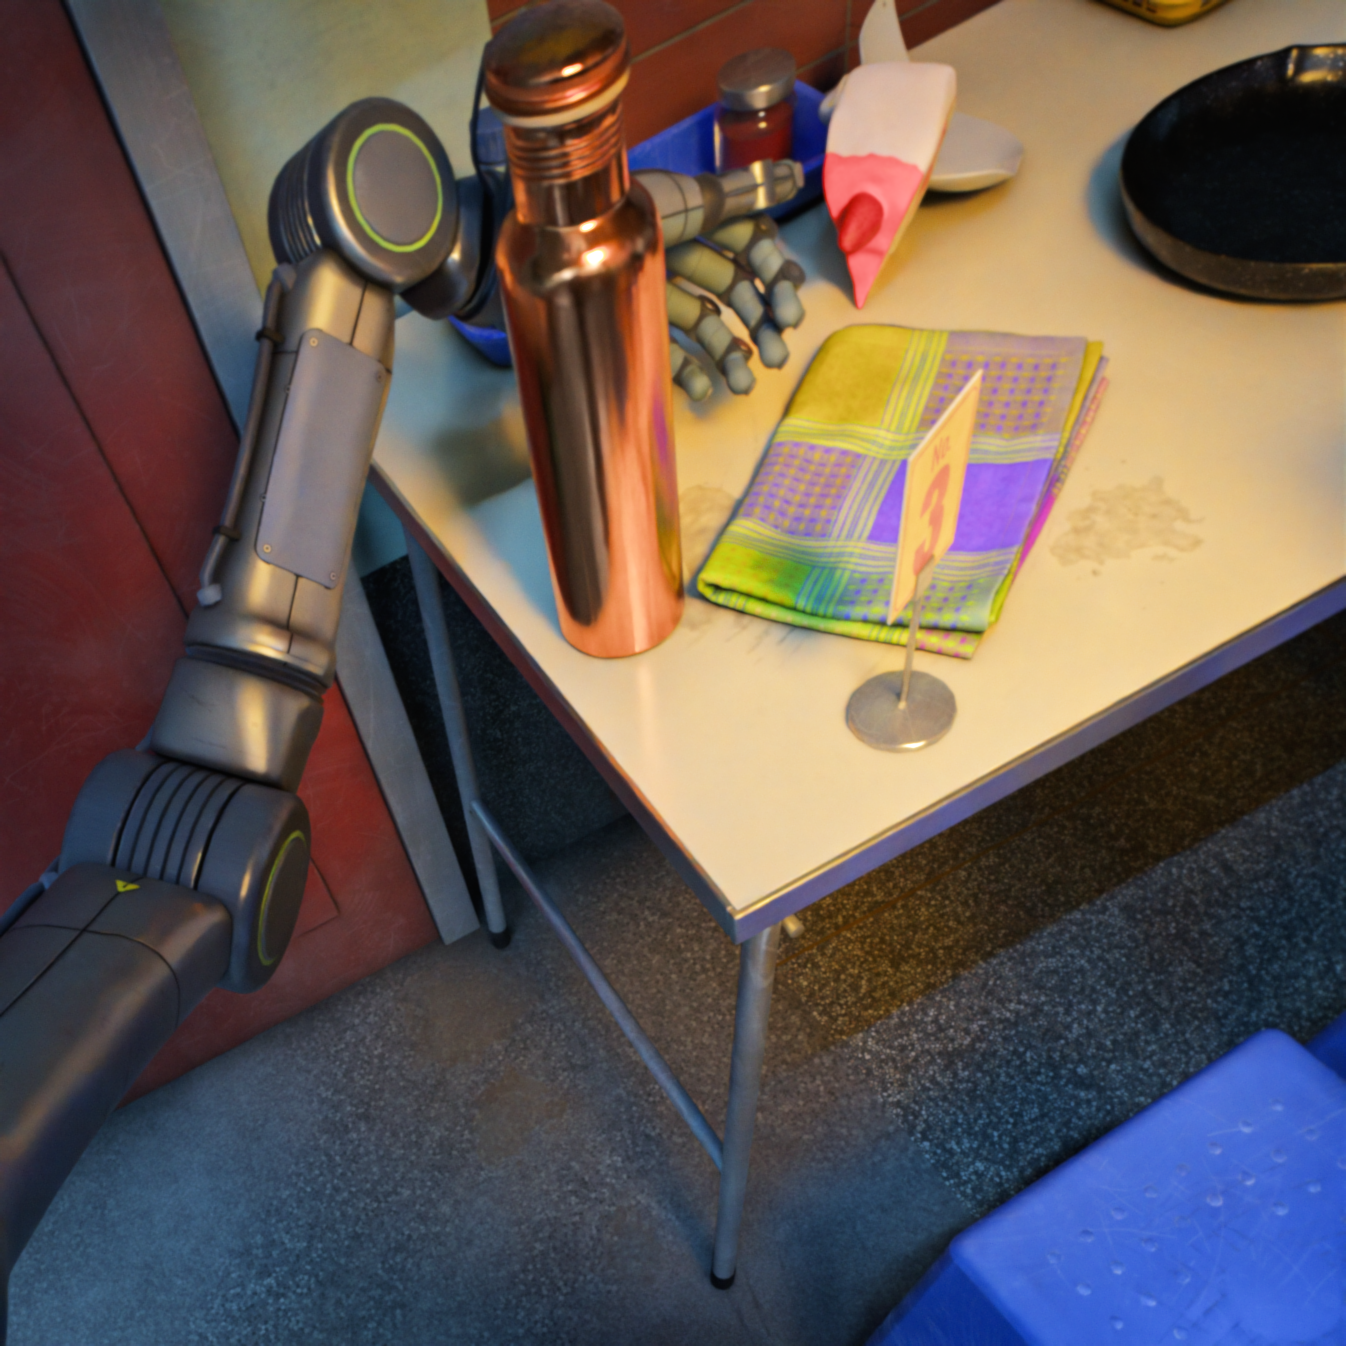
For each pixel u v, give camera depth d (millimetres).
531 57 463
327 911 1392
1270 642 639
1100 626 645
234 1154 1457
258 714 582
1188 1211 756
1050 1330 740
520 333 551
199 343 869
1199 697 1457
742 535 708
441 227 572
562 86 464
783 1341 1223
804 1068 1351
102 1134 1510
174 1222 1432
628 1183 1334
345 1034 1500
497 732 1347
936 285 794
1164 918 1340
